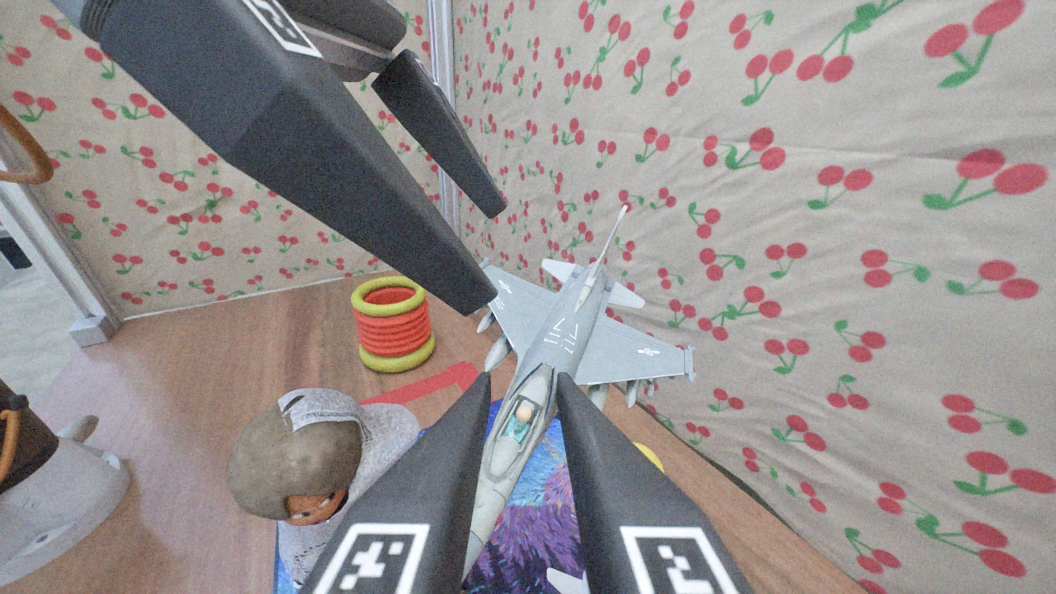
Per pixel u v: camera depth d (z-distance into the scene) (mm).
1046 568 230
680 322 420
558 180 541
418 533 52
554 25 473
